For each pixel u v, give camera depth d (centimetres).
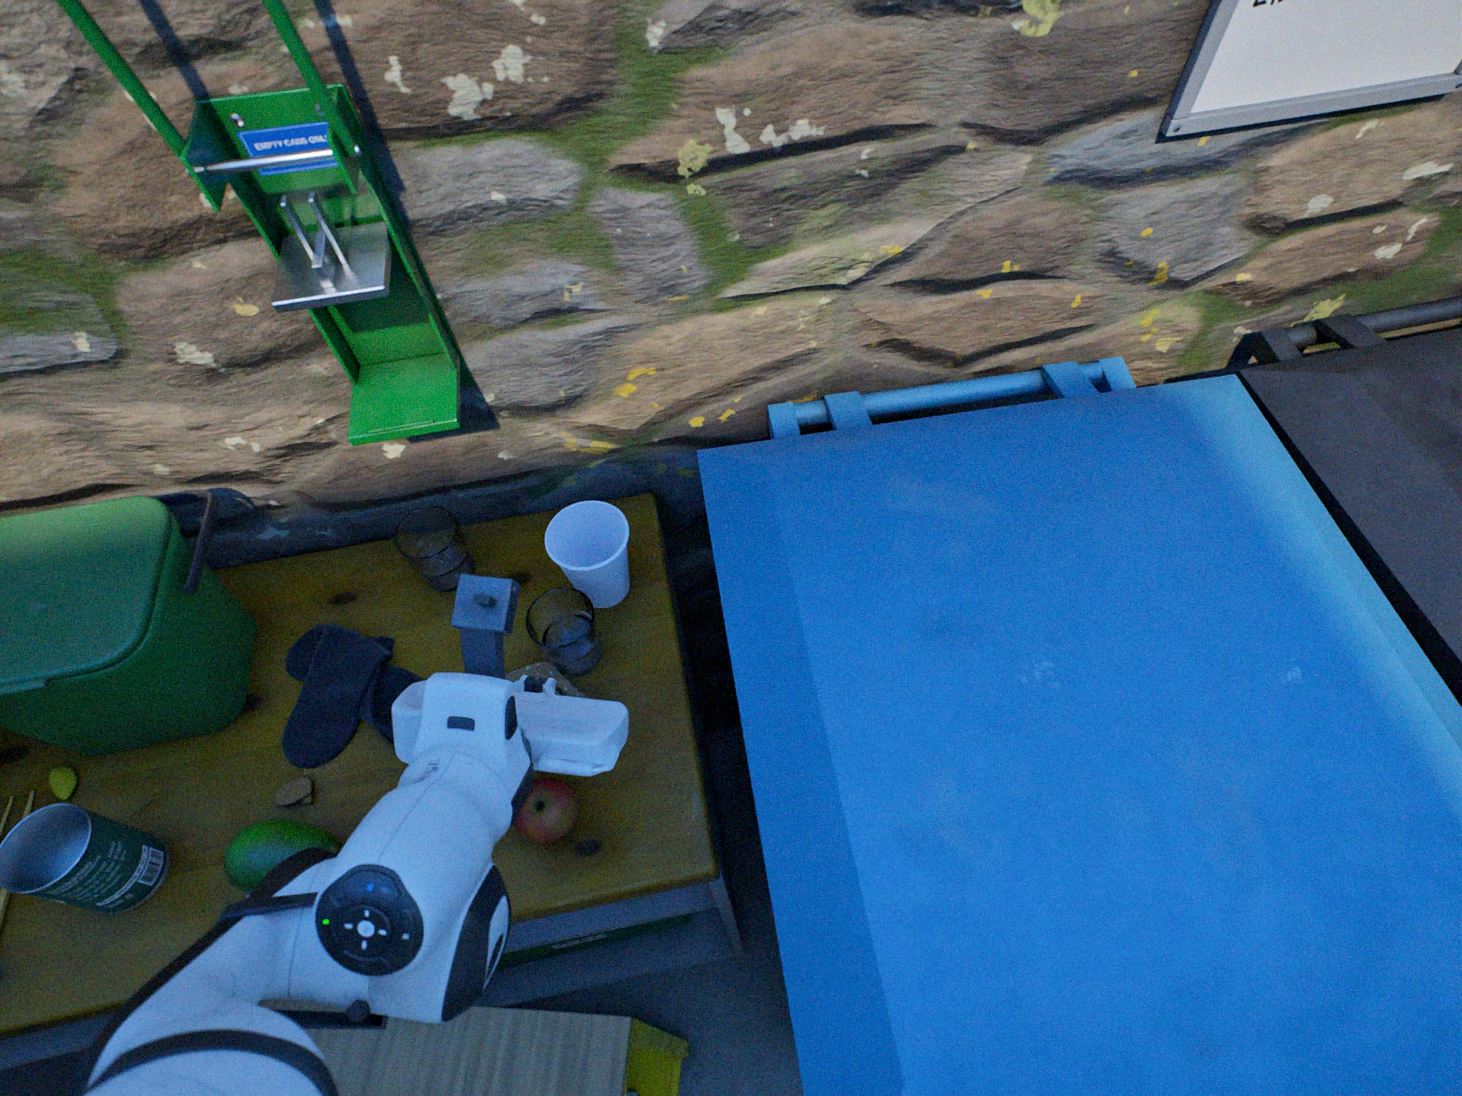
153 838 80.3
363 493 94.6
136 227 64.4
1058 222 82.4
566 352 83.6
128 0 52.7
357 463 90.4
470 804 56.4
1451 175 87.9
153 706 79.6
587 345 83.4
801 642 70.2
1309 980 55.5
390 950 50.0
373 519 98.6
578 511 90.4
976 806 62.2
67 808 73.6
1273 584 72.0
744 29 61.4
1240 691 66.7
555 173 67.7
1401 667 67.5
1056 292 90.3
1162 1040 54.0
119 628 71.9
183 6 53.5
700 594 128.8
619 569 89.5
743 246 77.3
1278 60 71.8
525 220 70.6
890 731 65.5
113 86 56.4
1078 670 68.0
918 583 72.8
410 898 49.3
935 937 57.4
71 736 81.5
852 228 78.1
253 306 72.1
